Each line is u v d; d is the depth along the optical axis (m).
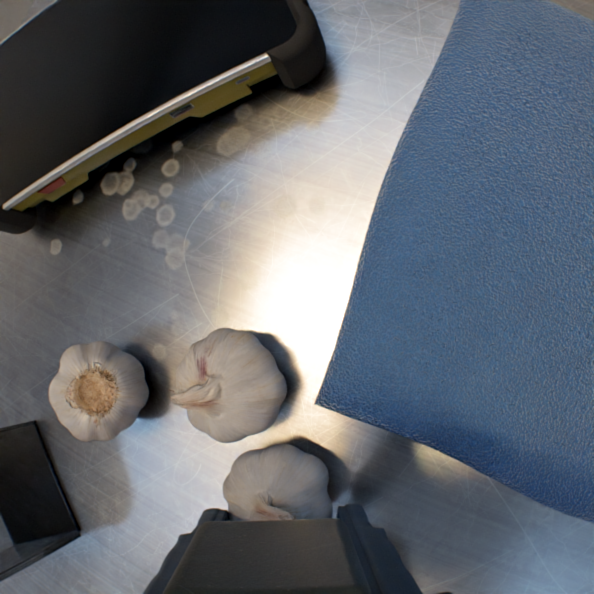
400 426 0.201
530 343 0.189
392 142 0.211
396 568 0.124
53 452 0.257
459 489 0.197
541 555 0.184
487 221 0.194
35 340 0.263
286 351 0.221
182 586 0.060
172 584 0.060
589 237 0.183
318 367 0.217
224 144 0.234
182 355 0.235
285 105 0.226
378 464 0.208
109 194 0.252
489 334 0.194
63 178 0.229
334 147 0.219
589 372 0.181
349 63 0.218
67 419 0.201
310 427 0.217
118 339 0.246
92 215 0.254
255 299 0.226
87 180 0.257
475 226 0.197
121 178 0.250
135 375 0.218
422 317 0.202
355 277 0.209
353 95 0.217
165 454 0.236
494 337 0.193
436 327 0.200
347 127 0.217
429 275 0.201
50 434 0.258
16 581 0.268
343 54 0.219
